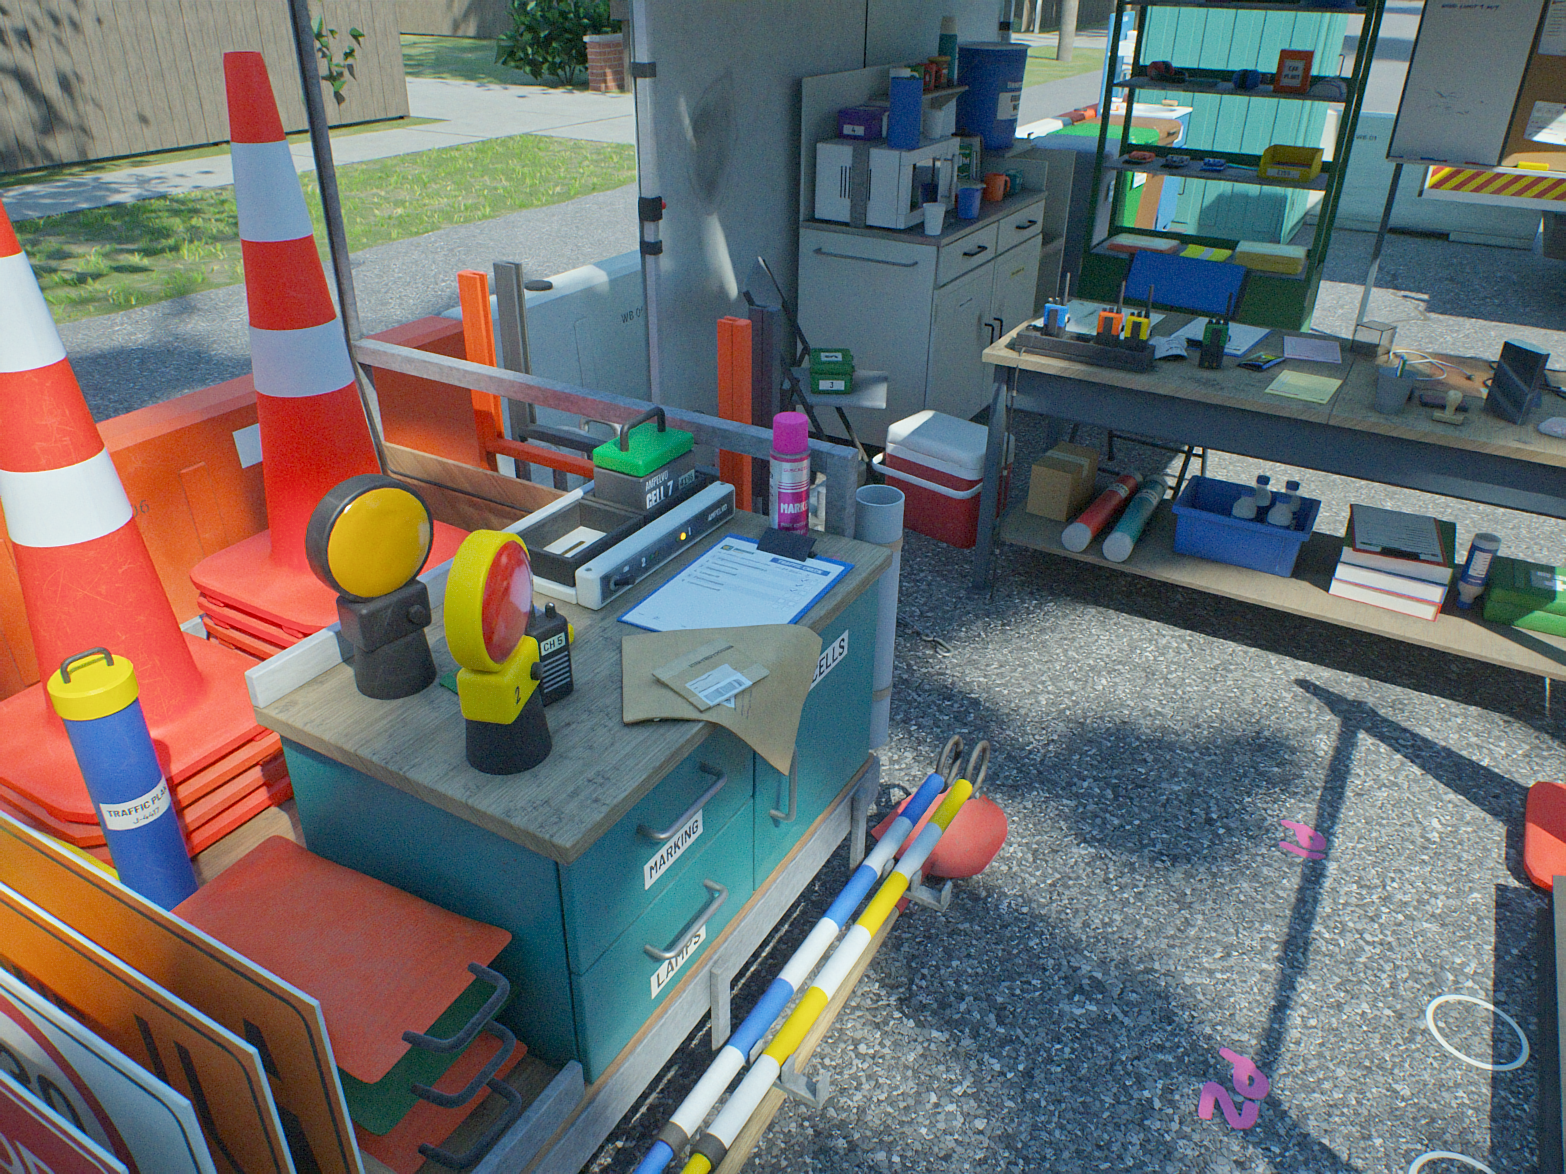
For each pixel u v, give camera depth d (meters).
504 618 1.245
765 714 1.523
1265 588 3.170
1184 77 4.967
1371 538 3.101
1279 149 5.045
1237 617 3.411
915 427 3.814
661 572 1.773
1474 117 4.688
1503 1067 2.038
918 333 4.123
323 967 1.277
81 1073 1.039
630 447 1.828
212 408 2.668
